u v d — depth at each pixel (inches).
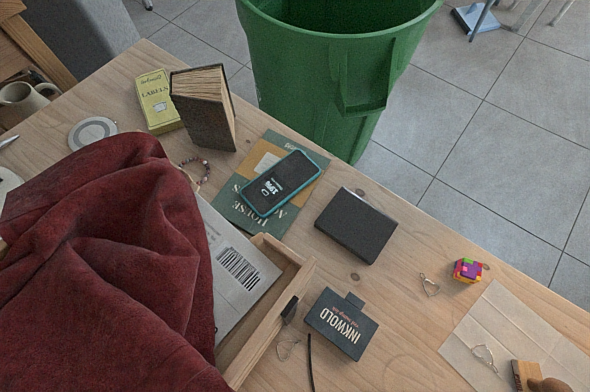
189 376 9.65
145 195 13.37
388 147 59.96
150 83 26.45
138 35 64.62
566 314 20.18
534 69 68.90
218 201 22.35
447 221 53.85
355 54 30.42
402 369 18.69
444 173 57.79
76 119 25.90
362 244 21.05
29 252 11.80
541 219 54.29
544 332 19.68
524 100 65.28
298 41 29.83
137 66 28.46
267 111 45.82
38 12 46.38
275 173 22.87
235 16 74.84
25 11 46.18
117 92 27.17
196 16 74.60
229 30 72.80
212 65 20.76
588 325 19.96
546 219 54.31
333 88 34.69
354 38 28.16
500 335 19.54
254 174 23.30
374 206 22.31
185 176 14.45
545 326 19.83
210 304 12.39
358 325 18.91
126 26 59.44
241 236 13.85
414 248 21.79
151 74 26.91
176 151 24.77
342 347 18.40
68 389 10.17
